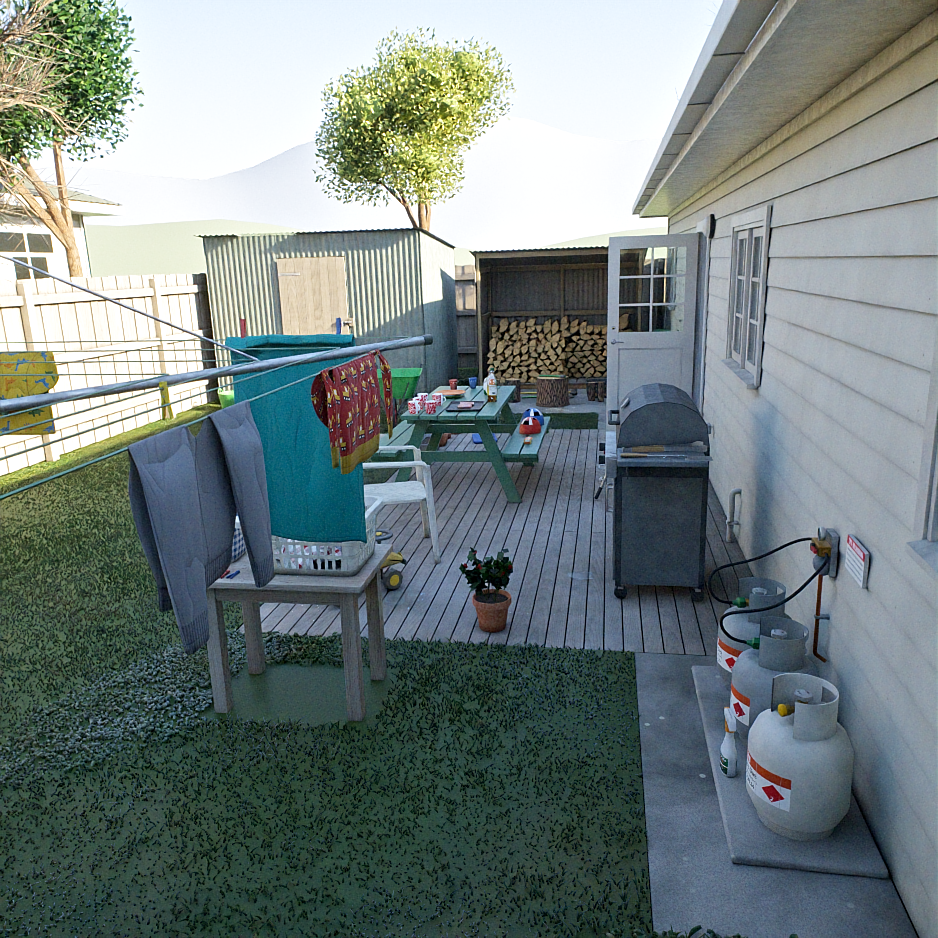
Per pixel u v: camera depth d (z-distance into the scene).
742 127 4.052
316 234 10.619
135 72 10.676
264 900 2.455
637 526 4.387
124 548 5.618
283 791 2.938
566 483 6.881
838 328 3.089
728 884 2.459
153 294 10.055
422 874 2.533
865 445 2.776
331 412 1.559
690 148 4.564
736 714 3.050
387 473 7.405
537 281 12.578
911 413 2.335
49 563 5.354
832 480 3.151
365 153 14.794
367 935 2.314
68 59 10.397
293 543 3.261
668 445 4.202
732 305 5.724
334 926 2.350
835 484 3.109
